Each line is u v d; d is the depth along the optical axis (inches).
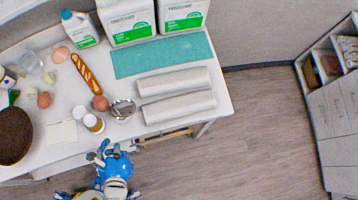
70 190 67.32
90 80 29.67
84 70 29.47
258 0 29.63
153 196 68.27
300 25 38.70
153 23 26.06
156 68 30.65
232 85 65.49
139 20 24.43
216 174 68.16
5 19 13.96
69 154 31.69
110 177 21.72
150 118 29.96
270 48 51.00
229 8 31.86
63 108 30.93
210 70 31.03
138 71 30.61
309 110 66.13
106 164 21.71
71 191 67.36
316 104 58.31
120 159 22.21
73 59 29.33
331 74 50.34
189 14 25.27
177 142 66.87
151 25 26.35
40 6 20.38
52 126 31.10
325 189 69.80
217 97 31.50
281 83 65.72
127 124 31.54
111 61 30.43
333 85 47.97
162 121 30.86
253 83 65.55
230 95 65.81
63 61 29.94
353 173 50.42
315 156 68.51
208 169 67.94
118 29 25.22
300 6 30.99
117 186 21.23
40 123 31.01
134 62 30.44
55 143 31.39
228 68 61.67
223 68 61.05
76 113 28.46
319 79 61.07
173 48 30.37
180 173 67.82
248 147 67.60
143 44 30.15
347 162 51.95
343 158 53.28
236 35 42.46
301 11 32.80
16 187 66.58
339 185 57.84
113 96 31.04
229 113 31.81
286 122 67.10
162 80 29.40
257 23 37.82
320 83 61.22
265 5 31.21
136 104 31.28
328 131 56.79
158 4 22.53
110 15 21.86
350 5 27.98
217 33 40.67
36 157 31.53
